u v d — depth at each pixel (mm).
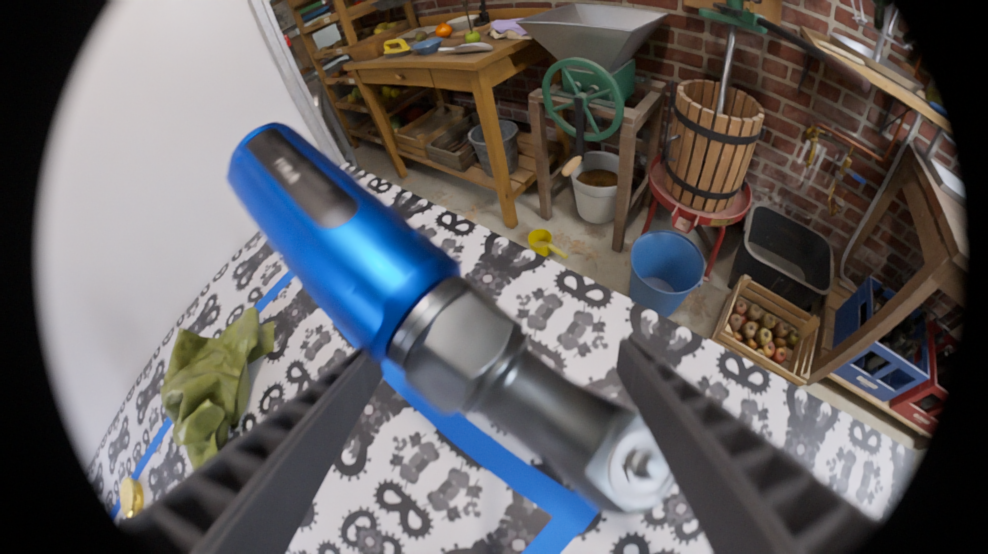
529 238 1478
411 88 2027
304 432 54
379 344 85
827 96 645
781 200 1068
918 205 376
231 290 470
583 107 957
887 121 482
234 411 289
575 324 334
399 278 83
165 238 393
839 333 766
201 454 266
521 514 224
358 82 1543
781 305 929
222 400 310
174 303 439
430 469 261
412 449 276
